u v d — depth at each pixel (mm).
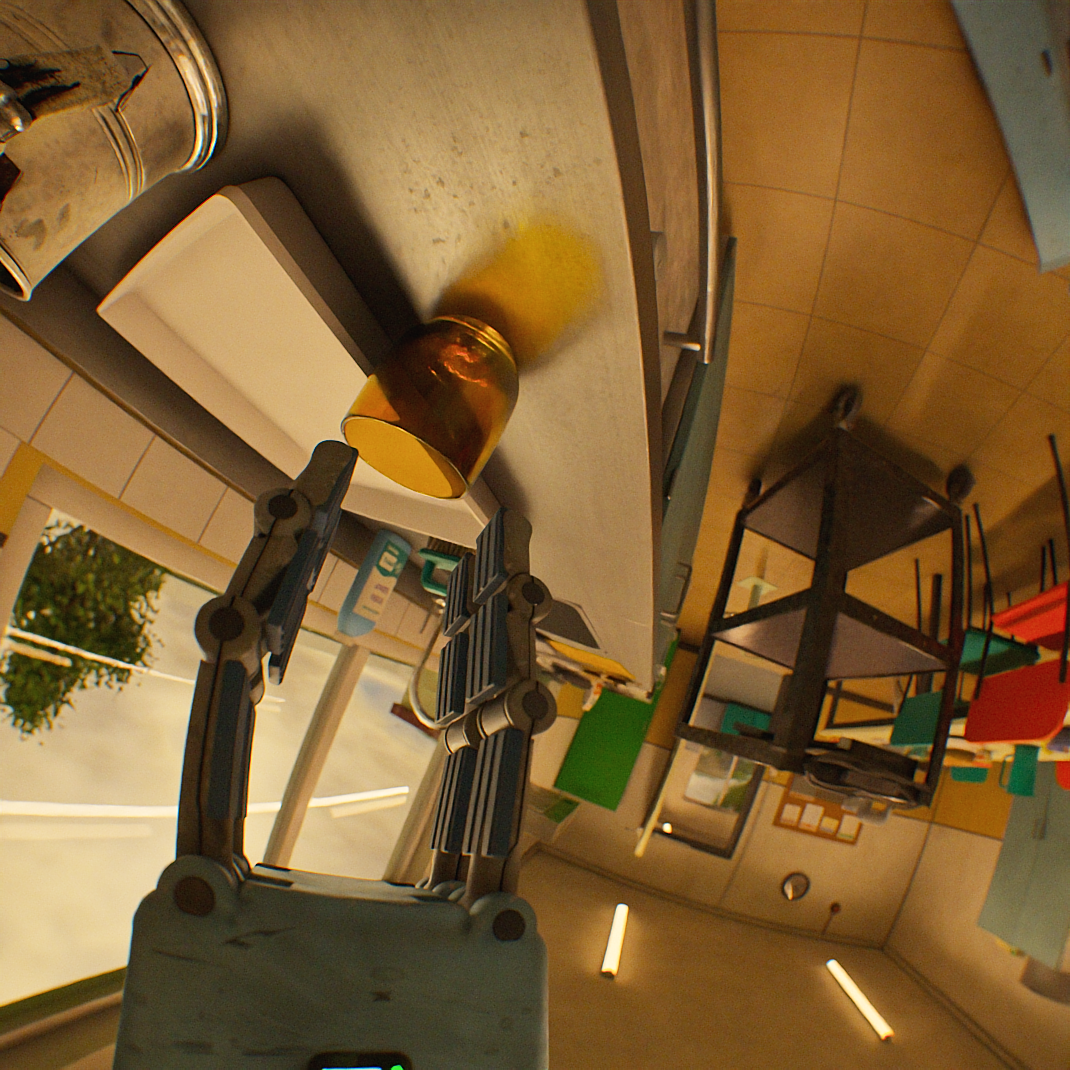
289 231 145
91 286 245
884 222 525
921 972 1911
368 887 78
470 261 167
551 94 84
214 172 125
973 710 799
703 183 241
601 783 3750
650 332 192
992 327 550
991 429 769
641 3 138
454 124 101
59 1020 256
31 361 227
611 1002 1696
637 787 4159
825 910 3053
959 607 851
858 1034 1314
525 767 95
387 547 783
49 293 211
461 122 100
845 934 2849
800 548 1538
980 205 365
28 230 57
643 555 425
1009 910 1274
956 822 2621
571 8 54
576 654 1496
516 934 69
